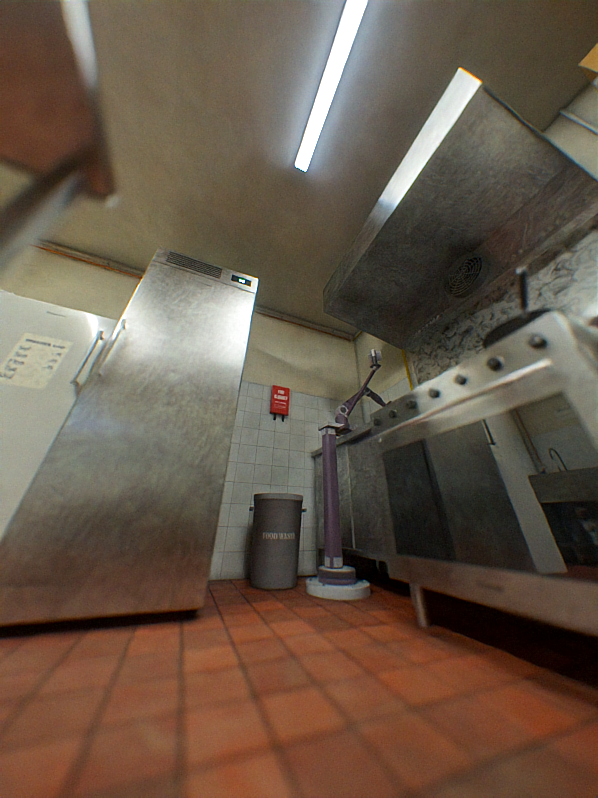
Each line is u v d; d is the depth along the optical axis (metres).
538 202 1.524
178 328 1.499
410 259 1.950
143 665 0.657
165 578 0.962
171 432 1.214
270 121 1.605
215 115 1.586
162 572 0.966
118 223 2.176
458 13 1.254
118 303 2.308
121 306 2.305
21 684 0.571
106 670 0.631
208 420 1.308
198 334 1.532
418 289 2.195
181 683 0.592
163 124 1.626
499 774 0.388
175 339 1.457
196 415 1.297
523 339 0.785
